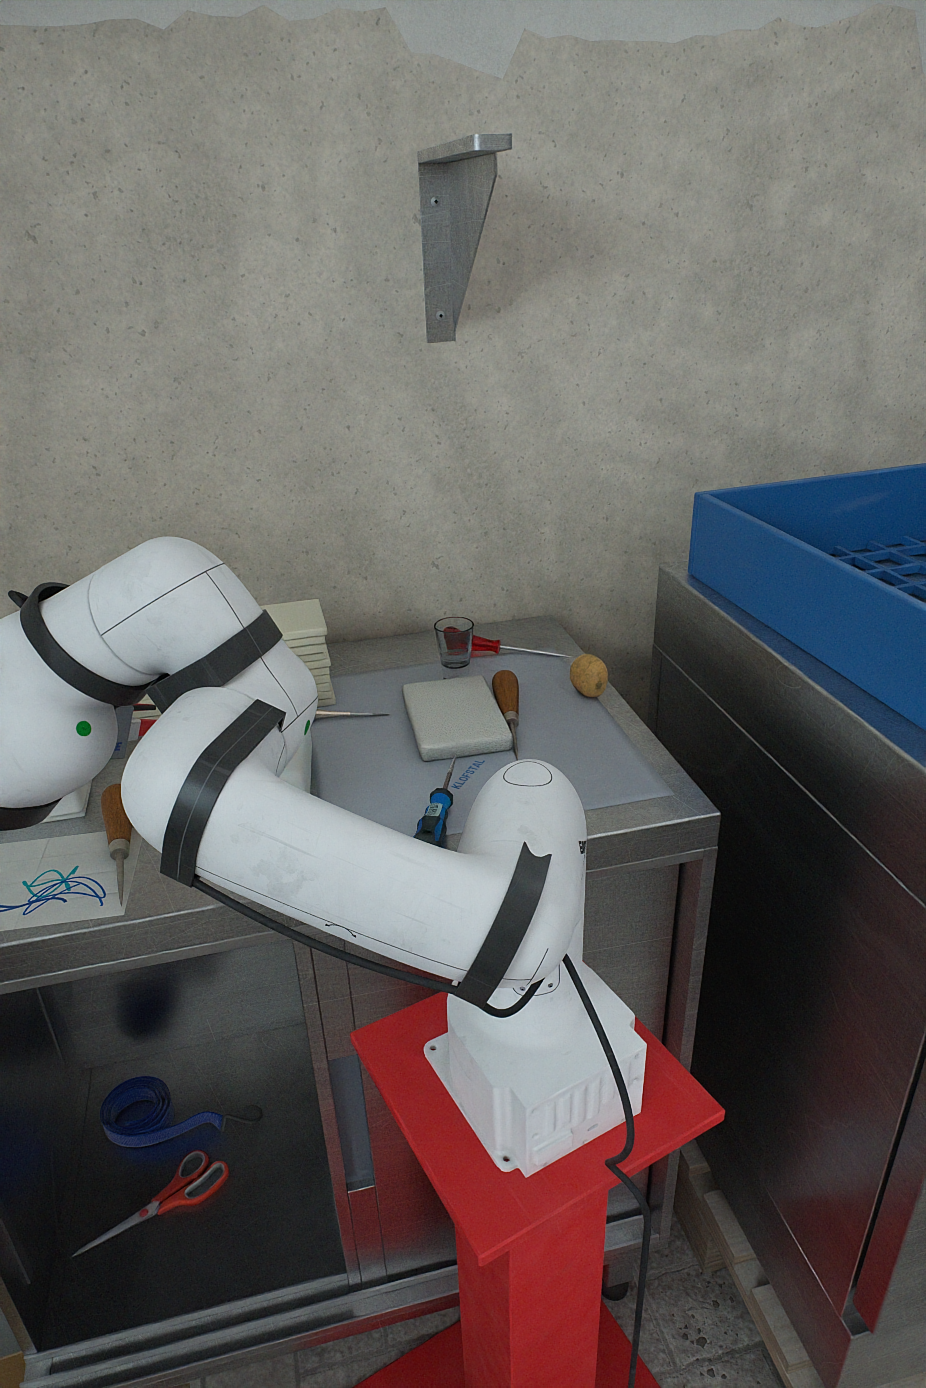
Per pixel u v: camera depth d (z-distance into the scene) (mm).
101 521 1107
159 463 1092
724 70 1043
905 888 757
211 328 1039
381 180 1012
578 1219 767
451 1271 1154
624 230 1097
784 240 1148
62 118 920
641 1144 668
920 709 763
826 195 1135
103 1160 1315
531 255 1085
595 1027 572
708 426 1238
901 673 777
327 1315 1120
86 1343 1092
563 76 1007
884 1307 887
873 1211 876
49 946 752
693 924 930
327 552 1192
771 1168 1071
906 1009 778
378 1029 770
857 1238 908
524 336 1126
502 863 509
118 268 991
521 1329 797
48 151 929
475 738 960
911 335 1248
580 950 647
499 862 509
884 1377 1011
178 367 1049
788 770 908
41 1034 1277
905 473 1114
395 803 895
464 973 507
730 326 1182
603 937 956
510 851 523
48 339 1006
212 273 1014
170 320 1025
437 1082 721
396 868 487
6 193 937
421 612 1264
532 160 1038
